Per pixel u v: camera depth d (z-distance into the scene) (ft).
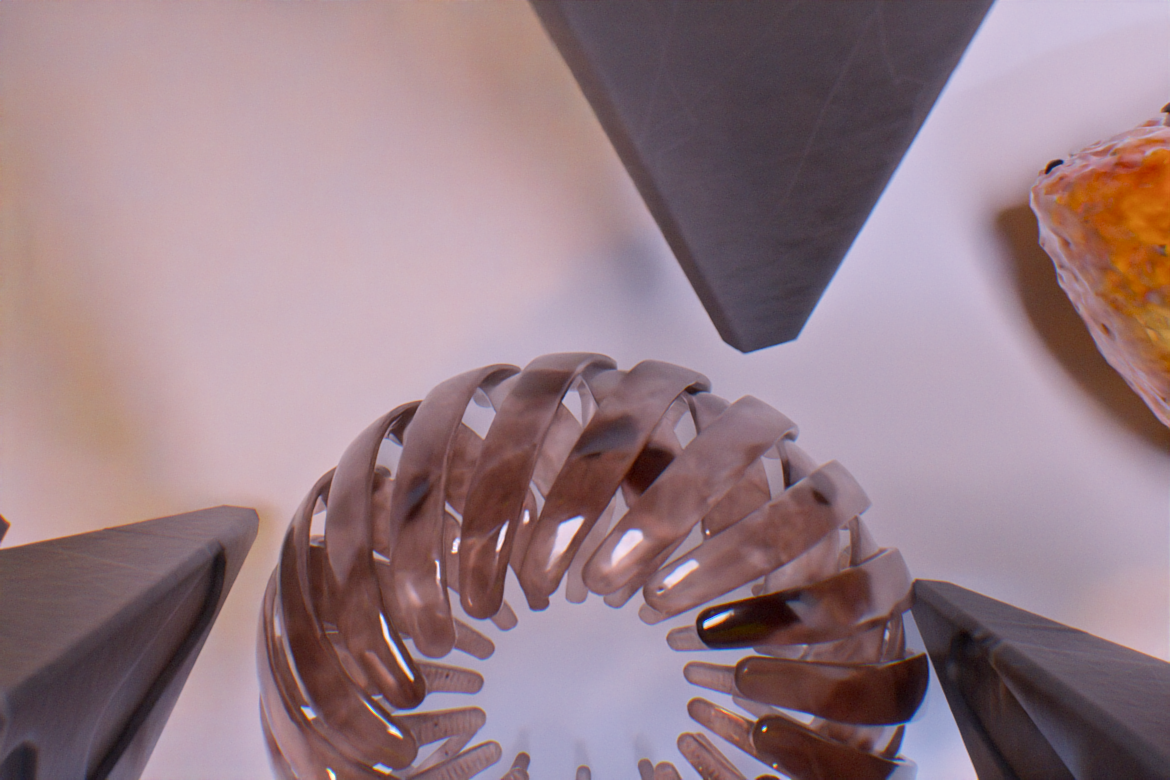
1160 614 0.310
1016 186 0.354
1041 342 0.337
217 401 0.349
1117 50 0.366
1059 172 0.297
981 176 0.356
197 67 0.388
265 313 0.357
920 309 0.343
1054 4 0.373
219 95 0.384
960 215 0.352
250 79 0.385
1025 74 0.366
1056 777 0.213
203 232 0.368
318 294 0.358
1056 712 0.213
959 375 0.336
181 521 0.285
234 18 0.393
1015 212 0.351
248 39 0.390
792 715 0.308
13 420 0.352
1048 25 0.371
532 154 0.369
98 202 0.374
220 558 0.274
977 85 0.366
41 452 0.348
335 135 0.376
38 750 0.168
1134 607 0.311
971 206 0.353
